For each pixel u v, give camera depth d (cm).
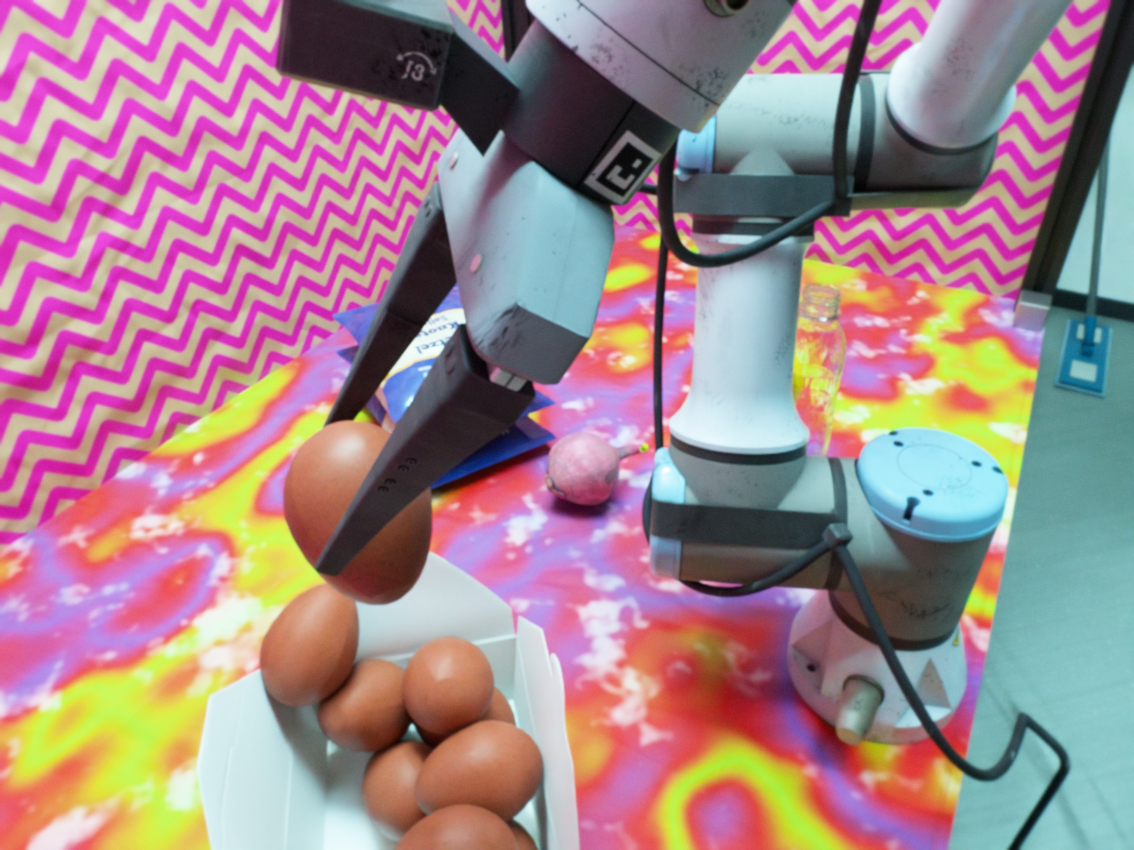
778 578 48.7
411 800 47.9
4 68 64.5
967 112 38.0
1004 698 136.3
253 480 82.4
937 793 52.1
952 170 42.4
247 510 78.6
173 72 77.5
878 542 47.6
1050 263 98.7
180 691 61.5
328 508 29.5
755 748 55.5
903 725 54.0
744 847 50.0
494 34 119.5
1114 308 237.5
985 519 45.4
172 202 81.3
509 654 57.3
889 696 53.3
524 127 21.7
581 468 72.5
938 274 109.8
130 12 72.2
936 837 49.8
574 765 55.2
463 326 23.1
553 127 21.4
